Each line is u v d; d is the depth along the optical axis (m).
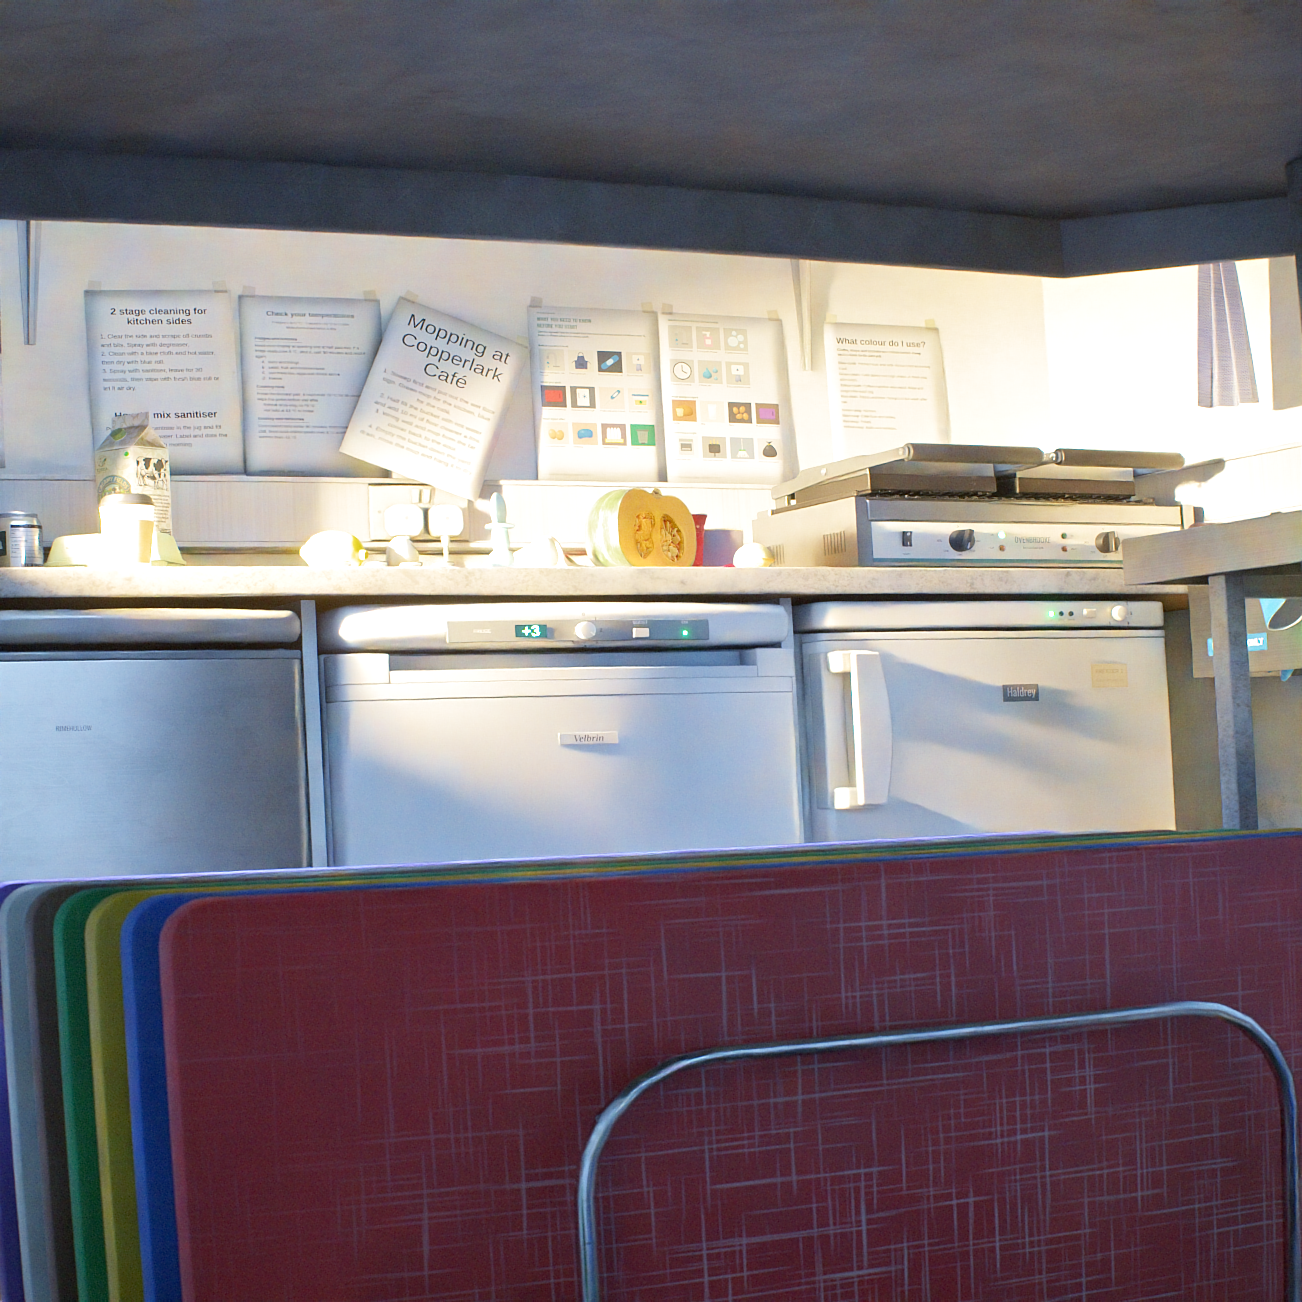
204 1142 0.658
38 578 2.851
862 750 3.250
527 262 3.801
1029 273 1.193
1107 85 0.965
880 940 0.748
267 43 0.870
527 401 3.785
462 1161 0.688
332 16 0.843
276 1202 0.665
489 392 3.722
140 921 0.696
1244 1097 0.803
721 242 1.123
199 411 3.564
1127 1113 0.782
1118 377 4.023
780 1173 0.729
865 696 3.258
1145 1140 0.785
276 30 0.856
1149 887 0.791
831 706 3.284
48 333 3.481
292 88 0.930
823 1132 0.736
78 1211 0.762
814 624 3.302
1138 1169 0.783
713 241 1.121
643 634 3.149
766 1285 0.725
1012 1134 0.764
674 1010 0.718
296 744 2.977
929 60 0.926
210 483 3.518
